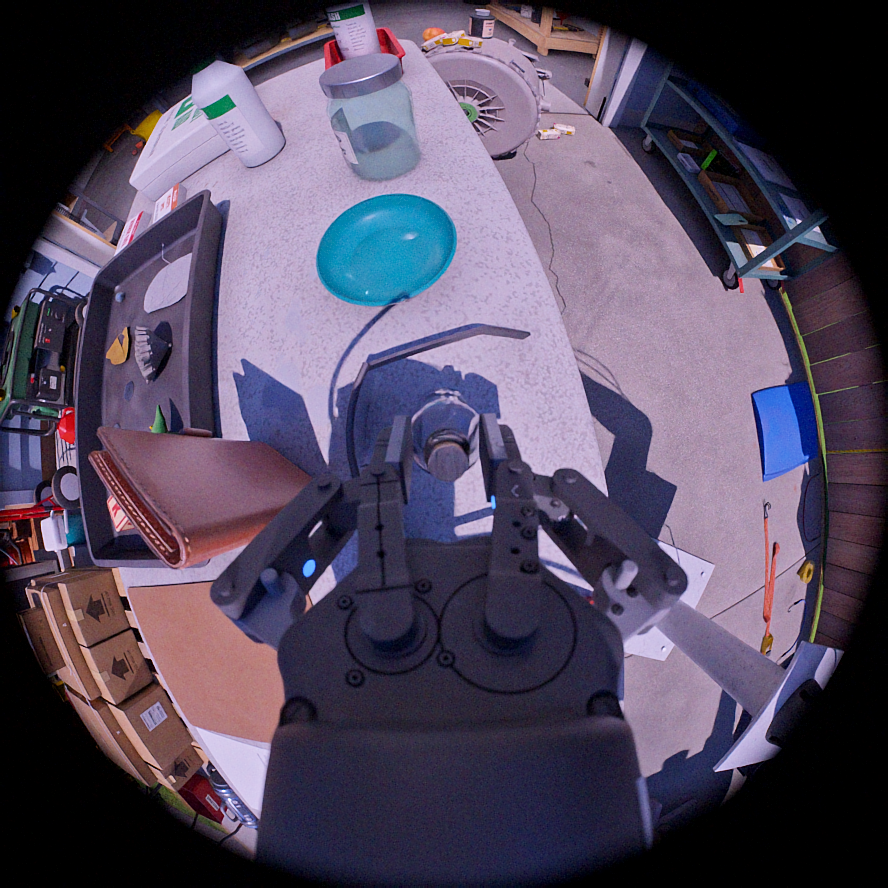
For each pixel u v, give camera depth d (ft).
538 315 0.843
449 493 0.848
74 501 3.408
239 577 0.248
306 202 0.919
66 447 3.919
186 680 0.900
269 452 0.819
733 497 2.987
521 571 0.237
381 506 0.302
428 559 0.275
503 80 1.930
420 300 0.870
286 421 0.891
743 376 3.008
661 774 2.824
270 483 0.644
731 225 2.596
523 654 0.199
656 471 3.098
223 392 0.914
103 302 0.926
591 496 0.323
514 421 0.841
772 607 2.825
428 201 0.785
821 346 2.417
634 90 2.349
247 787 0.879
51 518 2.997
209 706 0.889
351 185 0.906
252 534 0.473
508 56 1.751
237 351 0.915
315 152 0.930
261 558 0.268
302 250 0.909
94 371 0.912
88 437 0.873
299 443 0.886
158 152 0.764
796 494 2.860
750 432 2.983
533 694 0.174
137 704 2.463
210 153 0.932
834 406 2.397
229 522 0.423
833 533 2.506
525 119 2.434
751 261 2.310
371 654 0.203
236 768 0.885
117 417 0.953
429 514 0.851
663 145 2.732
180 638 0.903
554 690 0.174
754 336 2.993
